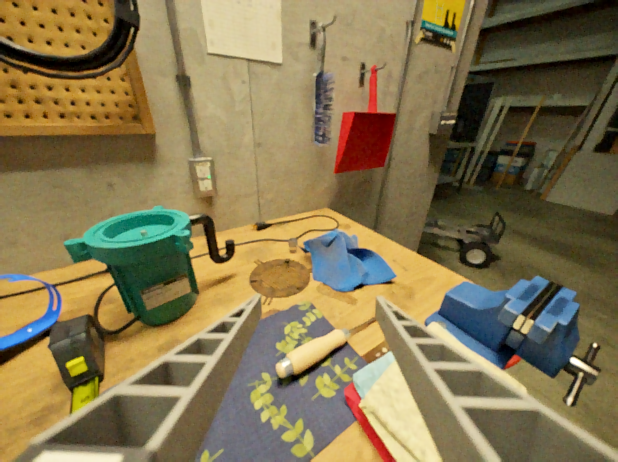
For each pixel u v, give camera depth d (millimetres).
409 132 1152
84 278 560
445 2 952
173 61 568
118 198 616
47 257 585
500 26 4870
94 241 354
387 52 897
